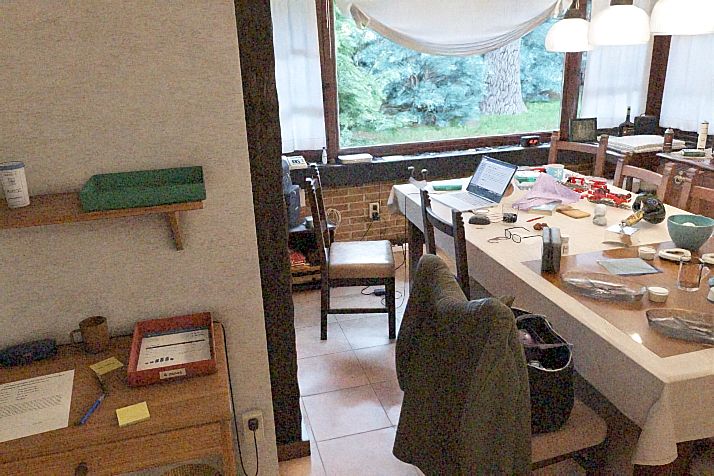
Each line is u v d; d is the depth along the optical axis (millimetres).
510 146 4846
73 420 1536
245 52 1940
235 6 1888
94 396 1636
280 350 2315
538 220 2947
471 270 2713
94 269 1886
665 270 2303
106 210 1587
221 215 1942
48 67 1676
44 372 1764
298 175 4306
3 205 1670
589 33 2690
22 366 1800
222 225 1954
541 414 1821
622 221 2752
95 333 1835
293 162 4330
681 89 4832
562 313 2033
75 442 1458
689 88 4721
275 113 2035
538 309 2183
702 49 4572
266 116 2022
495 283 2495
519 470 1715
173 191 1620
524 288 2265
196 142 1849
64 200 1701
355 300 3907
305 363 3182
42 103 1701
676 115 4909
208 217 1933
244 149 1896
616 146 4506
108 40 1696
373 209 4629
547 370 1784
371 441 2560
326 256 3276
